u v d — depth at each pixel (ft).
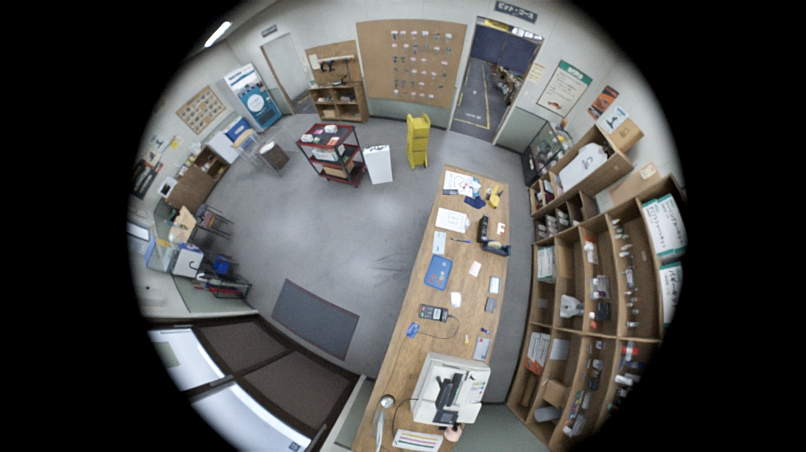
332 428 1.702
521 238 6.296
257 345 3.195
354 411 2.393
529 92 5.186
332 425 1.782
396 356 2.206
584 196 3.865
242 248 5.808
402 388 1.961
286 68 9.596
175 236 3.473
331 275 5.560
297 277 5.453
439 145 8.640
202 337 1.832
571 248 4.542
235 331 3.053
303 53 5.708
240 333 3.142
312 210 6.714
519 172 8.023
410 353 2.232
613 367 1.124
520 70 4.691
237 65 5.416
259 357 2.792
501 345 4.526
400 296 5.330
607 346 1.873
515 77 10.693
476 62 21.475
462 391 1.583
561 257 4.401
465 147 8.665
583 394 1.570
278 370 2.686
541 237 6.099
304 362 3.611
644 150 1.643
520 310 5.034
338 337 4.634
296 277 5.450
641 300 1.436
